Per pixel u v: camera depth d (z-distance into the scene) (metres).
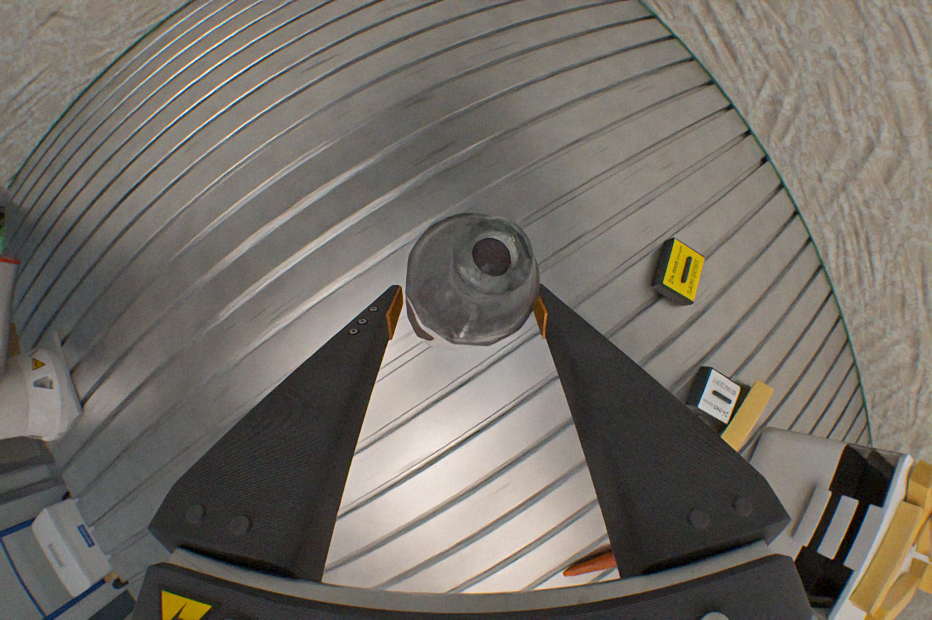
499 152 0.403
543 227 0.401
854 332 0.426
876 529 0.170
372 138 0.392
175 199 0.363
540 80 0.430
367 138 0.391
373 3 0.413
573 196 0.420
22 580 0.369
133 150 0.360
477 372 0.395
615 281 0.404
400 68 0.405
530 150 0.407
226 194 0.371
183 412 0.347
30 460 0.576
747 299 0.422
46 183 0.335
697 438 0.072
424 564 0.370
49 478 0.821
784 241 0.439
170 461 0.343
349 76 0.395
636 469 0.067
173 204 0.363
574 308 0.398
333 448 0.075
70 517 0.643
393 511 0.363
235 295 0.364
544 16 0.434
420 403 0.376
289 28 0.394
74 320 0.333
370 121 0.402
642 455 0.070
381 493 0.369
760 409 0.368
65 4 0.184
